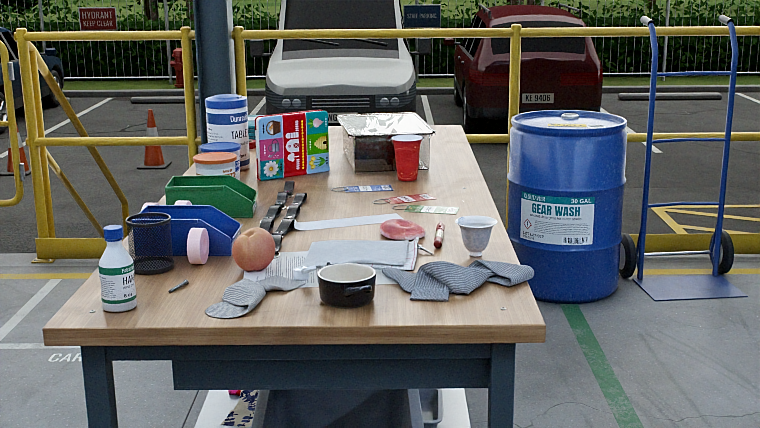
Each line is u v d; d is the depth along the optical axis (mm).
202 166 2279
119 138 4465
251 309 1566
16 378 3337
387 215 2137
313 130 2517
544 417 3027
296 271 1717
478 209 2183
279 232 1990
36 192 4523
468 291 1633
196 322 1529
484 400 3145
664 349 3534
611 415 3037
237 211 2124
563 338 3641
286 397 2239
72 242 4580
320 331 1512
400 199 2272
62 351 3561
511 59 4363
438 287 1652
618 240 4019
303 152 2515
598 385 3246
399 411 2246
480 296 1634
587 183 3843
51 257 4601
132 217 1787
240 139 2559
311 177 2506
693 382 3263
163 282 1716
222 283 1709
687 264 4483
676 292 4100
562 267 3938
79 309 1589
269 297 1637
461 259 1830
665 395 3170
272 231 2024
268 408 2100
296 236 1987
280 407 2237
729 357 3460
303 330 1511
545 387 3235
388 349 1579
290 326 1511
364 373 1628
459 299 1620
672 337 3642
